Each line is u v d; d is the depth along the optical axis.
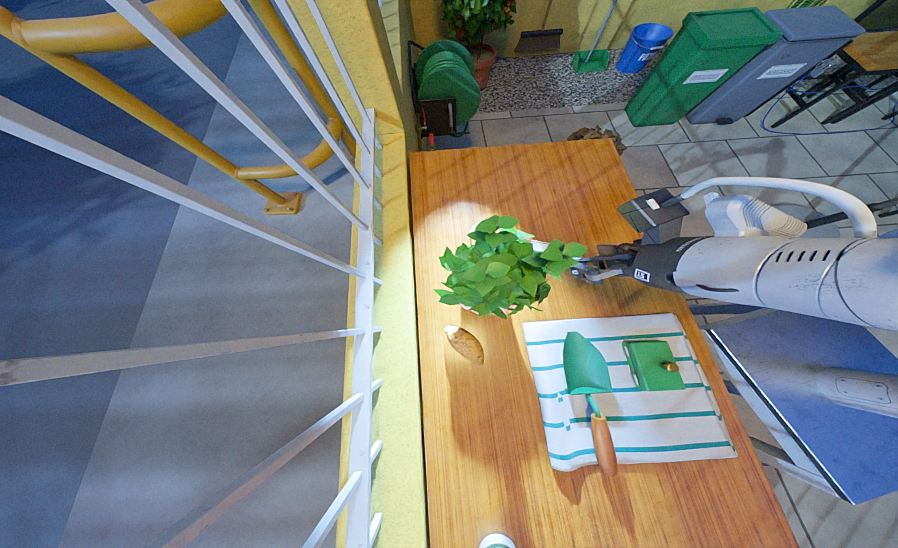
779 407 0.450
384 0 0.970
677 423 0.425
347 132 1.487
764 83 1.468
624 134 1.761
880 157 1.609
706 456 0.405
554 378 0.448
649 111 1.639
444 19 1.548
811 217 1.385
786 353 0.482
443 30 1.896
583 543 0.378
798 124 1.736
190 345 0.148
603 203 0.597
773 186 0.158
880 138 1.665
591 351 0.449
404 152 0.680
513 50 2.070
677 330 0.479
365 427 0.367
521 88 1.975
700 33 1.243
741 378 0.488
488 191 0.622
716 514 0.385
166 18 0.662
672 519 0.384
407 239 0.581
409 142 0.791
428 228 0.589
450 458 0.423
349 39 0.467
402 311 0.519
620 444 0.416
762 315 0.509
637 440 0.417
